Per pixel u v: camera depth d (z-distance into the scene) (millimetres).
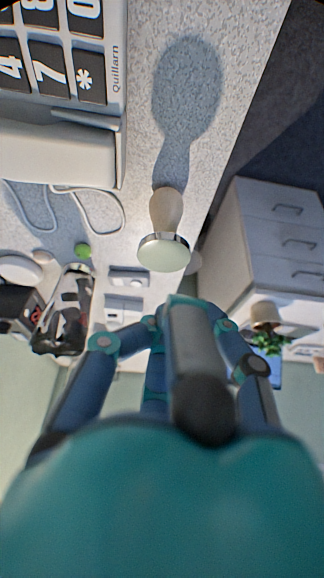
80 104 184
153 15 164
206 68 187
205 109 210
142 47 178
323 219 1078
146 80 194
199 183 273
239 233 987
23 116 200
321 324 945
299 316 890
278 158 1073
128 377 1220
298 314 876
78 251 354
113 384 1190
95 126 203
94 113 192
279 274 848
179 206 262
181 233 344
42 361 950
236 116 213
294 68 813
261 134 991
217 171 259
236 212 1050
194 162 251
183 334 65
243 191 1084
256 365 106
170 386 56
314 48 768
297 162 1086
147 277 424
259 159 1080
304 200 1134
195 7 160
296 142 1013
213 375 53
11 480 53
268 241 932
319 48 767
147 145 238
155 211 257
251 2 157
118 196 293
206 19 165
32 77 168
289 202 1103
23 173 205
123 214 313
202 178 267
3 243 381
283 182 1174
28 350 810
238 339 120
